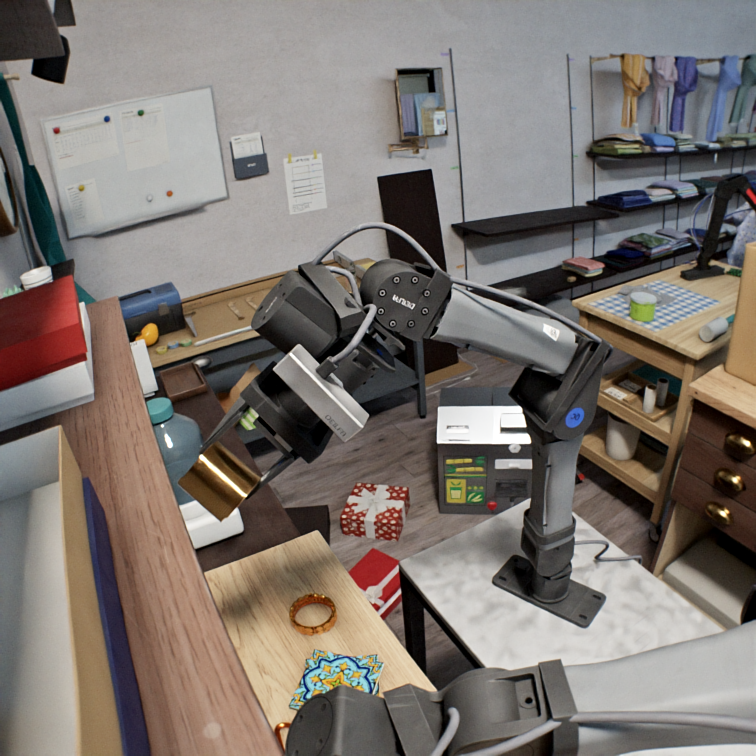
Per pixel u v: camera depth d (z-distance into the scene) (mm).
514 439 2049
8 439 352
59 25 1195
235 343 2292
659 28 3443
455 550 946
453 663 1614
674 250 4014
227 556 1012
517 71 3049
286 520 1094
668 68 3250
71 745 128
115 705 139
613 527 2048
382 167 2918
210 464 546
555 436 628
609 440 2121
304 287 484
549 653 721
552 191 3537
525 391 659
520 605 814
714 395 1213
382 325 539
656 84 3268
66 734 131
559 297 3636
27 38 412
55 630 165
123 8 2009
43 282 1021
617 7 3197
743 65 3669
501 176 3298
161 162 2368
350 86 2646
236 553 1018
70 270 1281
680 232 4092
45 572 191
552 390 618
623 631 728
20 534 212
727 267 2207
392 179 2946
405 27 2631
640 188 3961
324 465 2667
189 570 234
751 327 1191
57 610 173
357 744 296
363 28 2537
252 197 2660
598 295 1999
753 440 1151
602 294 2005
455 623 802
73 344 373
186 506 996
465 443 2086
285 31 2374
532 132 3277
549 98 3234
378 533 2167
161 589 223
